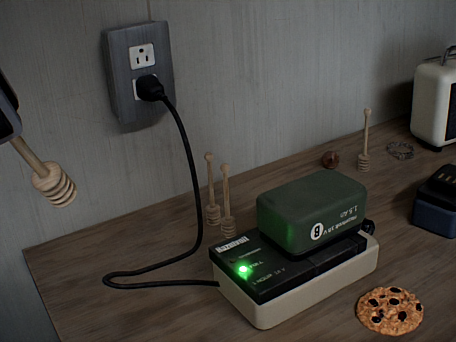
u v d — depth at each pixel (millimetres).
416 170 800
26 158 259
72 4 591
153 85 614
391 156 852
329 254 526
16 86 592
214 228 696
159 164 750
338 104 907
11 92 231
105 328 530
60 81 622
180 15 676
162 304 562
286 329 513
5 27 557
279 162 860
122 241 681
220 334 514
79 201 701
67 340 514
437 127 819
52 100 625
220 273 547
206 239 673
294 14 778
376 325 494
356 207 532
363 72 912
